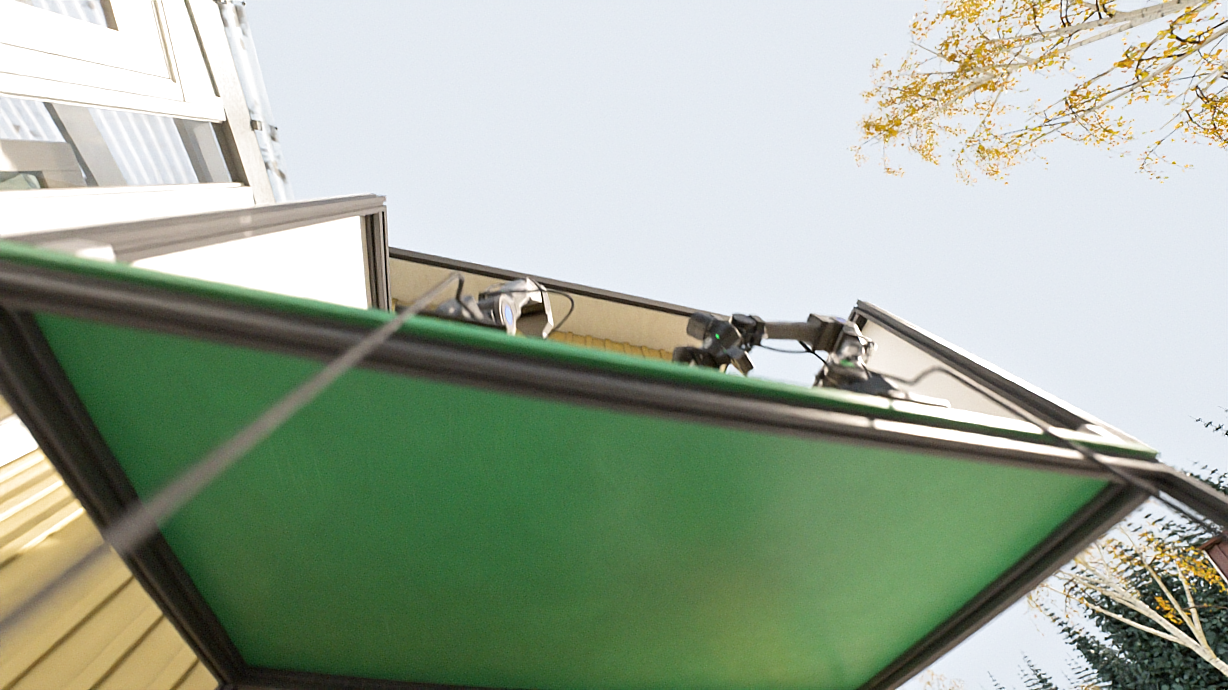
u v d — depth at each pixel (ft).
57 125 4.564
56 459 1.160
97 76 3.195
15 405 1.045
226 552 1.584
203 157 4.945
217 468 0.383
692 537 1.620
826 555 1.749
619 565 1.701
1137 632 121.922
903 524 1.664
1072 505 1.677
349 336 0.999
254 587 1.722
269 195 5.477
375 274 3.089
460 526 1.528
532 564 1.674
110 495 1.291
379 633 1.961
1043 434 1.426
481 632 1.977
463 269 8.189
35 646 2.171
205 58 4.174
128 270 0.980
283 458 1.320
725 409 1.146
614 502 1.485
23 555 2.593
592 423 1.285
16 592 2.369
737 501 1.516
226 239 1.608
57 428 1.111
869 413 1.295
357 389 1.186
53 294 0.886
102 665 2.185
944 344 2.550
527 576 1.720
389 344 1.010
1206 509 1.323
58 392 1.104
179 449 1.285
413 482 1.396
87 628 2.347
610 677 2.327
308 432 1.264
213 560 1.611
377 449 1.311
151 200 3.899
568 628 1.981
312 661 2.119
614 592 1.815
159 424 1.227
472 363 1.034
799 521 1.605
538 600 1.828
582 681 2.343
